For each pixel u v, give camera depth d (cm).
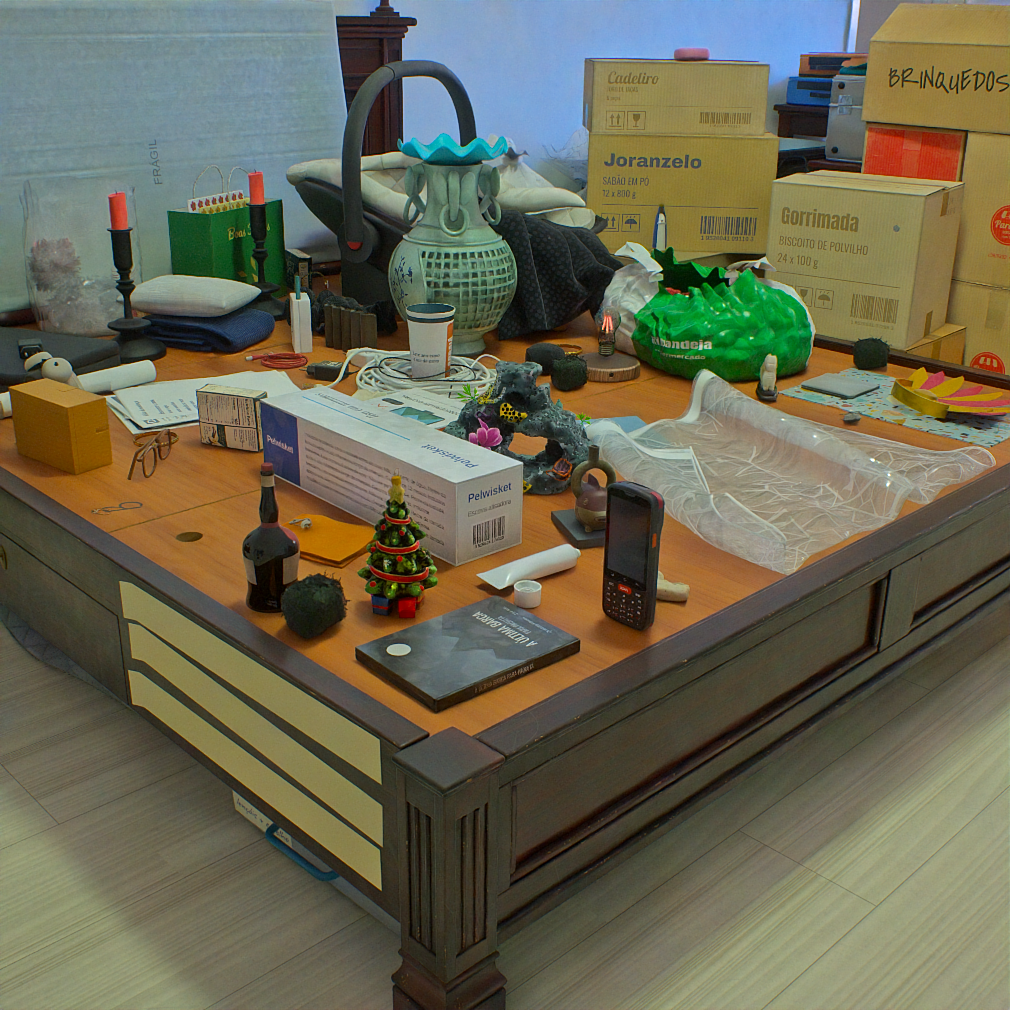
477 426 169.8
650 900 136.5
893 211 265.2
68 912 132.9
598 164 293.7
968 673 185.8
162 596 134.6
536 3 360.1
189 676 134.6
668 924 132.9
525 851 116.4
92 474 172.3
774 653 140.6
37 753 161.7
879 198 266.0
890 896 137.6
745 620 128.9
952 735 169.4
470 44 347.0
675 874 140.8
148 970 125.0
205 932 130.5
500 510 147.4
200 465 176.4
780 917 134.1
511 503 148.4
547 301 247.2
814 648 147.5
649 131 292.0
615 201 296.7
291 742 121.0
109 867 140.2
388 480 151.3
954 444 190.6
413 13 330.1
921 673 185.7
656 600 137.3
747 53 437.1
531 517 159.8
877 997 123.0
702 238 298.6
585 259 245.0
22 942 128.4
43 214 255.8
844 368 232.2
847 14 474.4
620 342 238.3
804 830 148.9
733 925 132.9
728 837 147.4
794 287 283.7
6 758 160.4
